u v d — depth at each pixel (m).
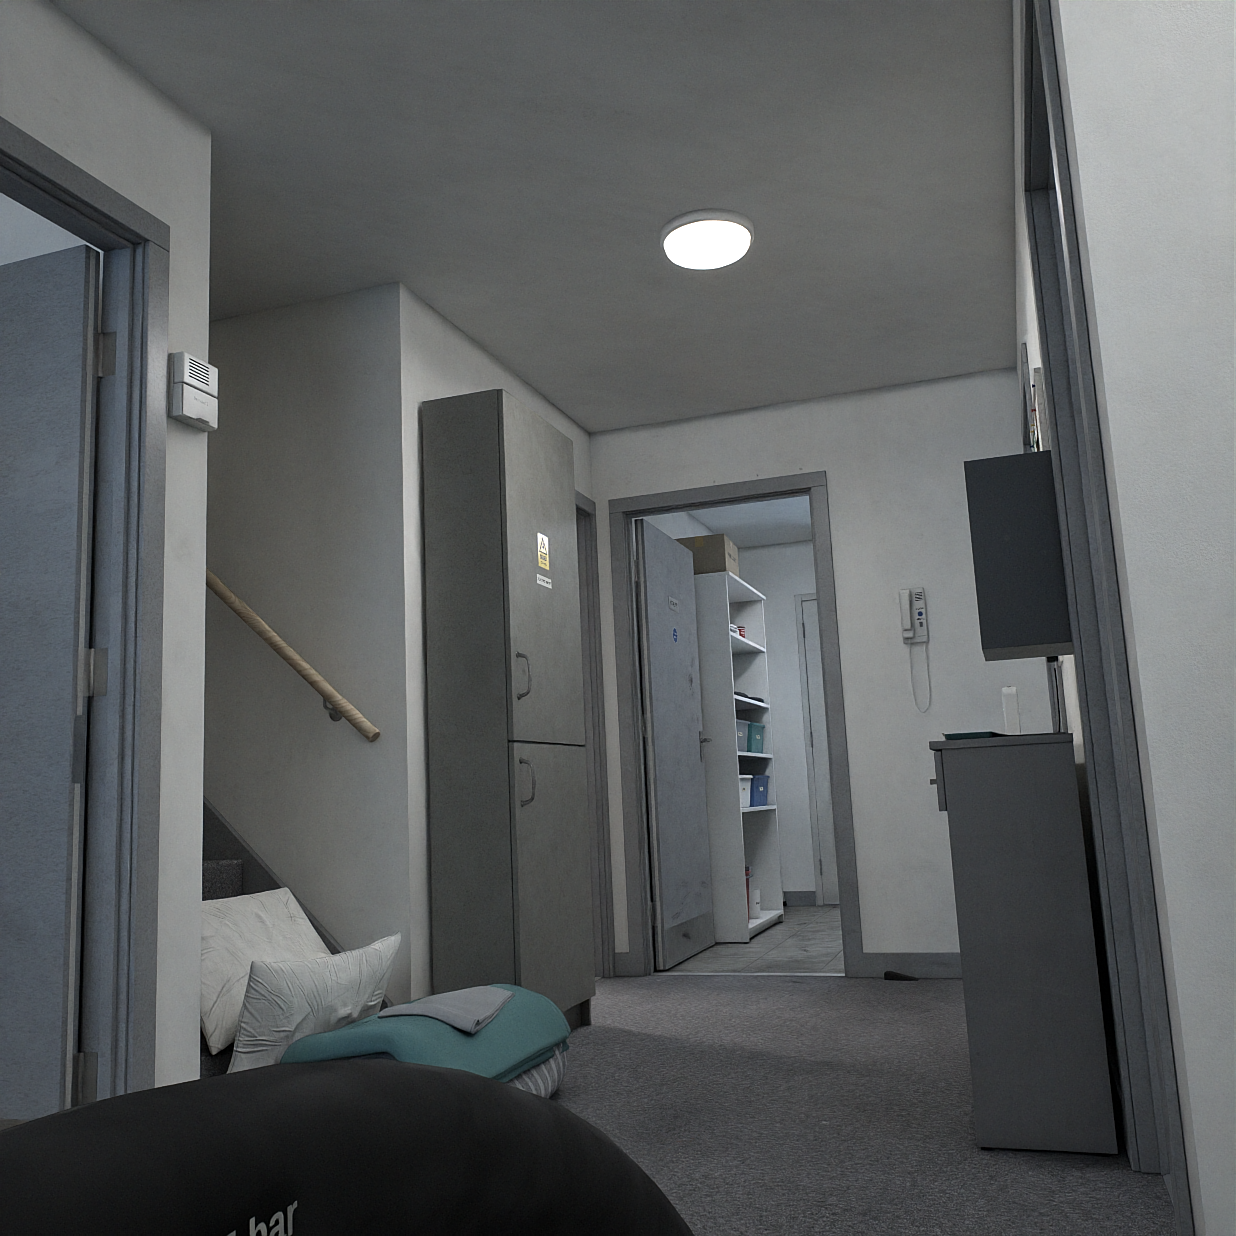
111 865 2.288
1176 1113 1.354
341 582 3.532
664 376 4.539
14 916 2.302
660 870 4.922
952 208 3.316
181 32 2.423
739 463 4.940
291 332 3.726
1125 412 1.370
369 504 3.536
